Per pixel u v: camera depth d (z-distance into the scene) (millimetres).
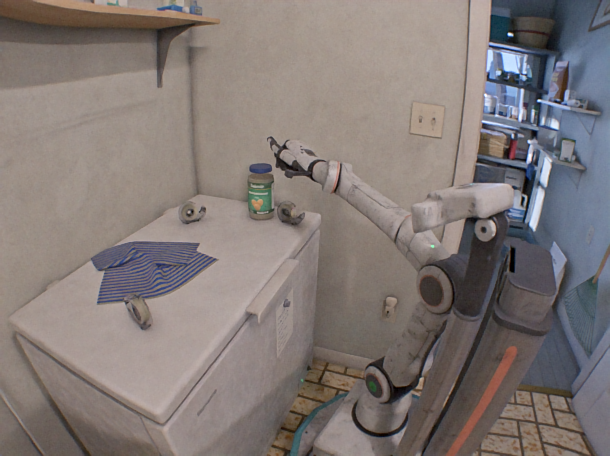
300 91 1247
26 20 651
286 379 1265
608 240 1522
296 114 1289
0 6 554
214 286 875
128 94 1070
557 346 1711
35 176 789
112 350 639
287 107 1290
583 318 1638
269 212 1239
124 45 984
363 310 1540
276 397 1182
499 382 566
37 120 757
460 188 467
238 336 805
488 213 419
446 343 534
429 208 453
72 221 950
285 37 1178
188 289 857
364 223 1373
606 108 1665
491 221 430
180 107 1358
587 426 1188
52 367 671
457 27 964
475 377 600
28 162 759
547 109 2572
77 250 985
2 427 759
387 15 1029
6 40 639
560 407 1328
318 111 1256
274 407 1180
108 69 953
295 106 1278
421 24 1003
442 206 464
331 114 1245
